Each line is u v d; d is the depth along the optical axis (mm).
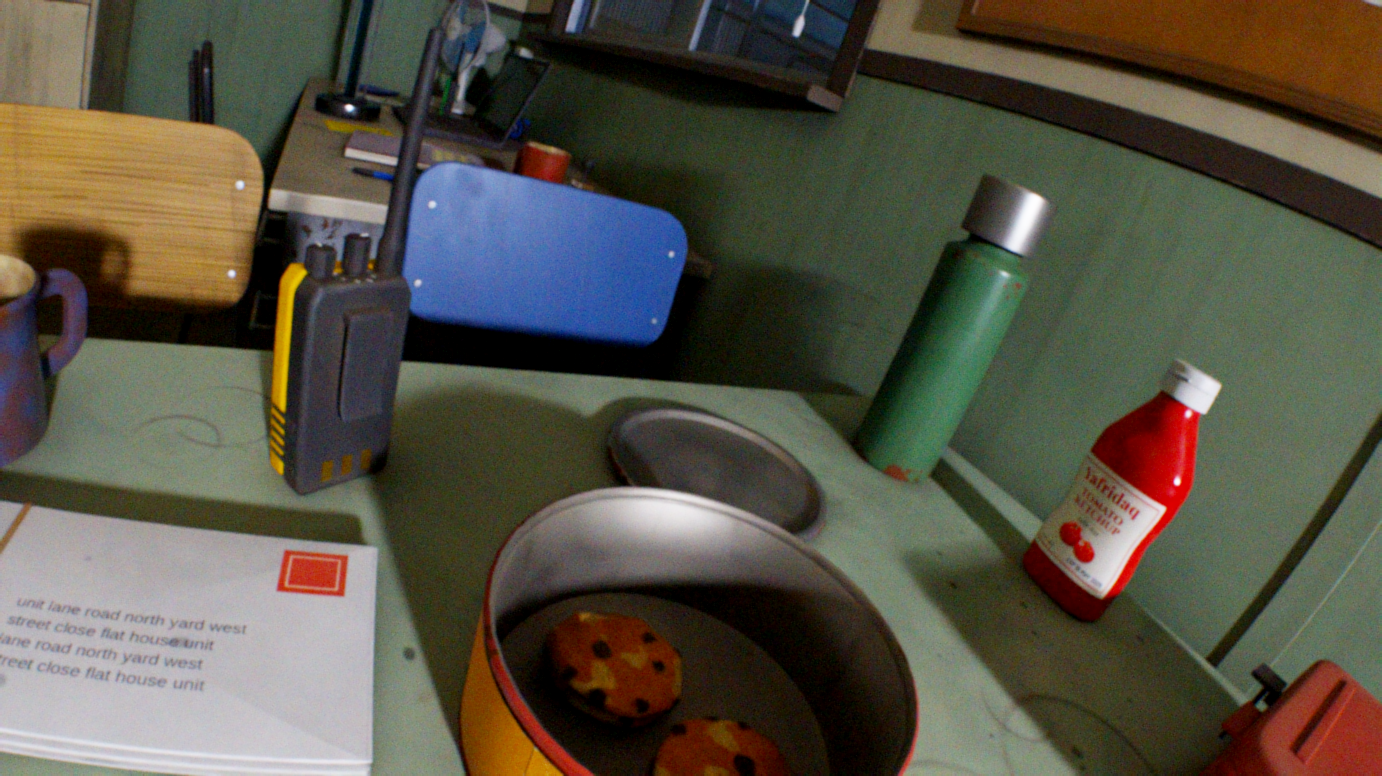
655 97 1329
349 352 285
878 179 818
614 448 440
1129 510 414
